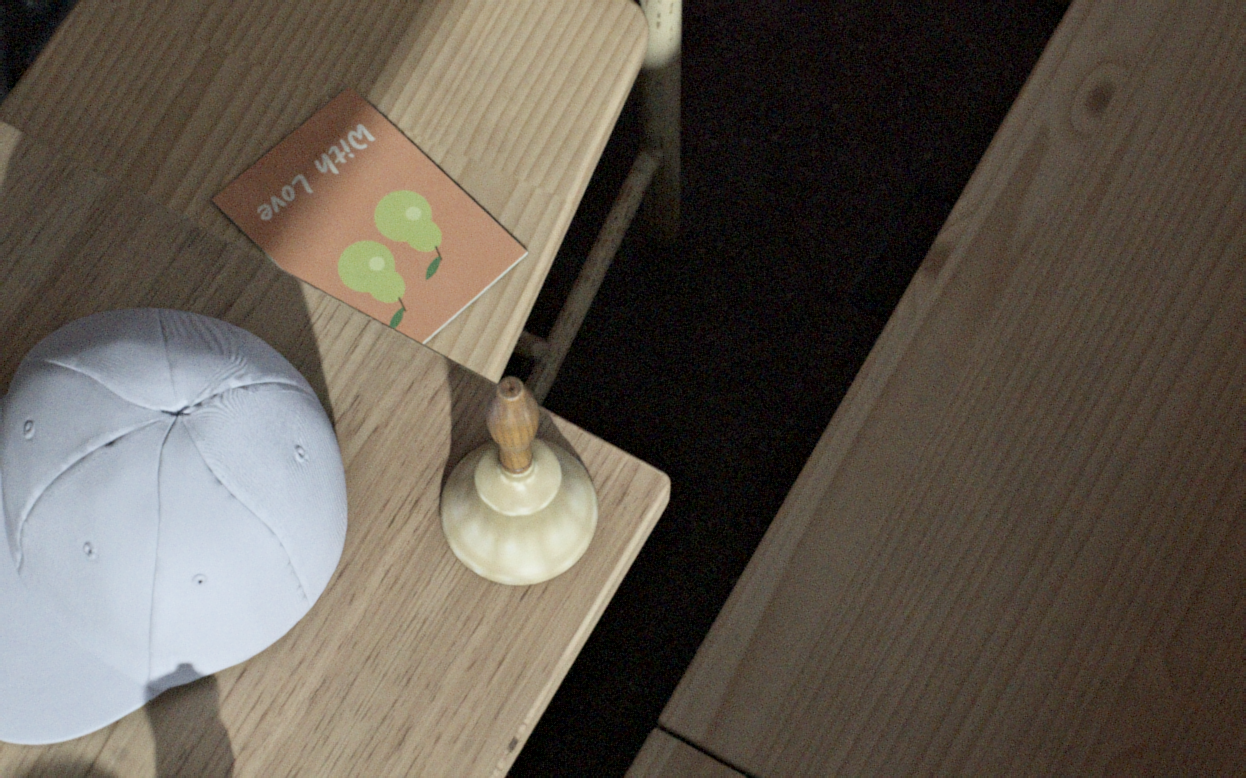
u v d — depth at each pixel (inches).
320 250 73.17
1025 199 74.16
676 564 88.83
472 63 75.61
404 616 57.31
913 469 71.06
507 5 76.35
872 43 96.49
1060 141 74.87
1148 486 70.94
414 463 58.65
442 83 75.35
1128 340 72.56
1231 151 74.82
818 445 71.33
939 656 69.08
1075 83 75.59
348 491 58.39
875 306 73.17
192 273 60.35
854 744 68.17
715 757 68.25
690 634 87.90
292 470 54.82
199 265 60.43
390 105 75.06
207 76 75.36
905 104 95.55
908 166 94.59
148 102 75.02
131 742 56.18
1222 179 74.47
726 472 90.09
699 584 88.57
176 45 75.74
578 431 58.98
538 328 92.05
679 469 90.12
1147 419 71.68
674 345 91.86
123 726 56.31
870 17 96.90
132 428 54.15
